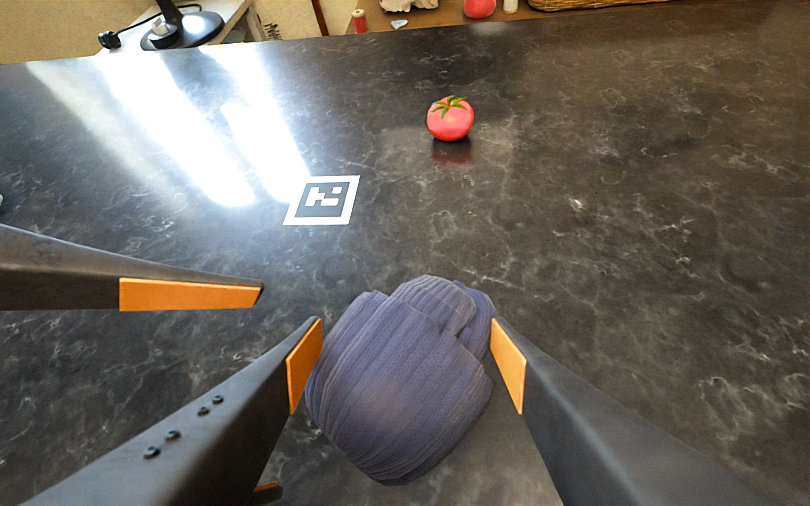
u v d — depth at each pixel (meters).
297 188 0.446
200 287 0.132
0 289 0.107
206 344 0.338
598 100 0.471
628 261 0.332
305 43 0.673
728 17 0.545
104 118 0.606
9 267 0.102
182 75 0.661
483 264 0.350
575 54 0.539
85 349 0.351
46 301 0.116
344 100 0.546
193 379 0.319
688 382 0.269
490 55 0.568
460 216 0.388
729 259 0.321
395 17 0.816
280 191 0.447
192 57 0.699
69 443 0.301
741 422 0.251
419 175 0.432
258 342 0.332
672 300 0.306
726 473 0.068
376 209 0.409
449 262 0.356
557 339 0.300
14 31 1.190
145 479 0.065
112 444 0.296
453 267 0.352
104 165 0.526
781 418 0.249
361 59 0.612
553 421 0.097
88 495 0.062
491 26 0.621
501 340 0.147
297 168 0.468
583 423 0.084
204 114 0.573
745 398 0.259
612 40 0.549
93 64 0.739
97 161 0.535
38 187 0.516
